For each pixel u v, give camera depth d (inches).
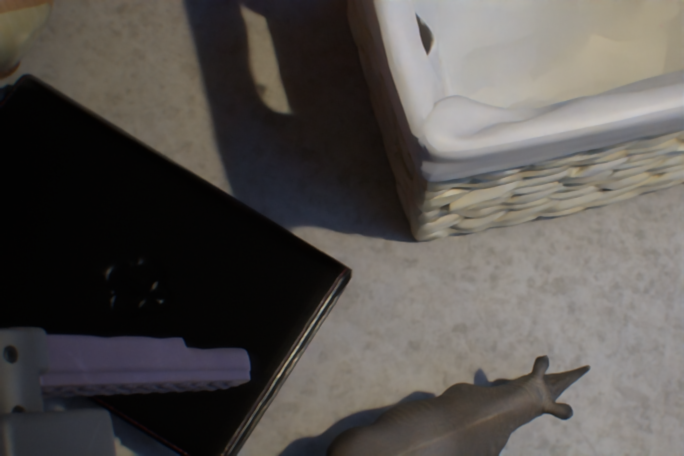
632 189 22.94
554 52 23.95
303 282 21.28
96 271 20.83
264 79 23.55
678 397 22.94
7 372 11.46
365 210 23.10
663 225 23.87
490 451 20.34
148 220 21.20
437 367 22.45
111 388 13.54
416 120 17.67
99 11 23.46
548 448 22.33
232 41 23.67
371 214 23.09
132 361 13.69
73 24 23.31
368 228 23.01
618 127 18.21
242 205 21.65
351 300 22.58
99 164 21.35
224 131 23.14
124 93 23.07
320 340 22.29
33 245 20.80
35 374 11.78
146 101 23.09
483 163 18.27
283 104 23.46
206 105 23.23
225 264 21.18
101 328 20.57
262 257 21.30
